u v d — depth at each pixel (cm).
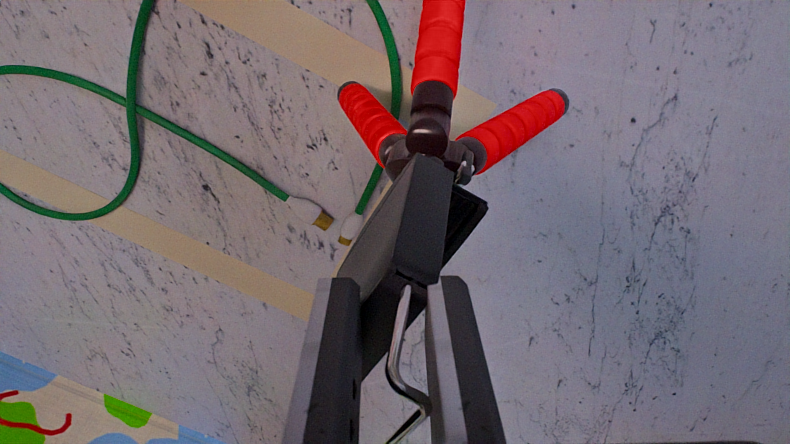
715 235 36.3
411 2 30.6
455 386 9.7
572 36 30.5
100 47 34.7
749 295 38.6
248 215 40.7
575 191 35.9
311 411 9.1
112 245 44.3
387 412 51.6
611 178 35.0
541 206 36.9
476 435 8.6
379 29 31.7
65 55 35.3
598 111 32.7
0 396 52.1
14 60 36.0
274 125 36.2
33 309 50.3
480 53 31.7
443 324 11.3
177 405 55.7
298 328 46.8
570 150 34.3
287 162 37.6
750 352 41.5
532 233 38.2
